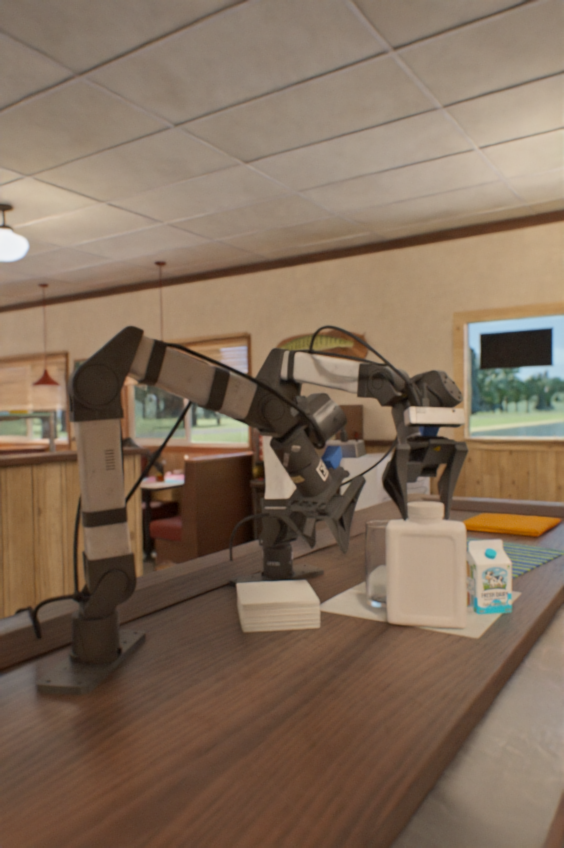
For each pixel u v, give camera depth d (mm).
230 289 6644
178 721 713
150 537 6208
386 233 5459
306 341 6008
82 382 830
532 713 779
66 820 544
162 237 5470
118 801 569
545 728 743
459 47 2690
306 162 3881
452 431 5415
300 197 4509
